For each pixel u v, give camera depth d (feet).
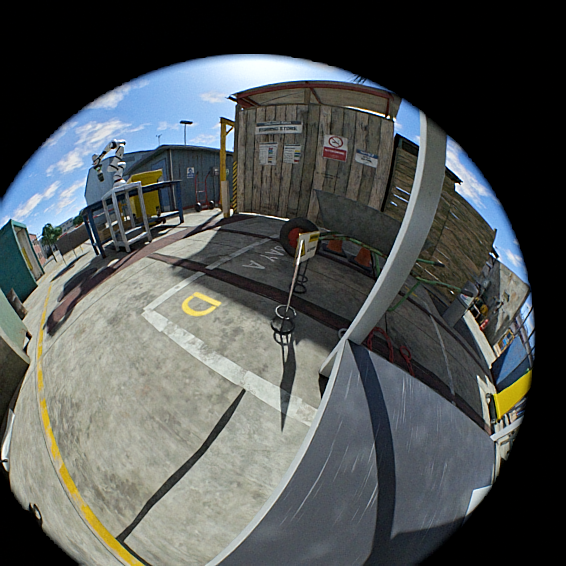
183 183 11.011
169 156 7.408
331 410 0.891
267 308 2.626
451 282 3.796
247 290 2.924
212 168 11.816
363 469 0.612
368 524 0.323
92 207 2.961
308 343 2.199
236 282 3.079
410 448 0.611
